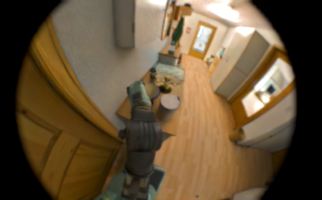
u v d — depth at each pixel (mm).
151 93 513
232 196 504
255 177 593
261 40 493
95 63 222
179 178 854
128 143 126
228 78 1562
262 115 731
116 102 459
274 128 426
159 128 157
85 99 222
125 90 520
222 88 1851
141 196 157
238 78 1414
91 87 246
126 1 121
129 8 143
